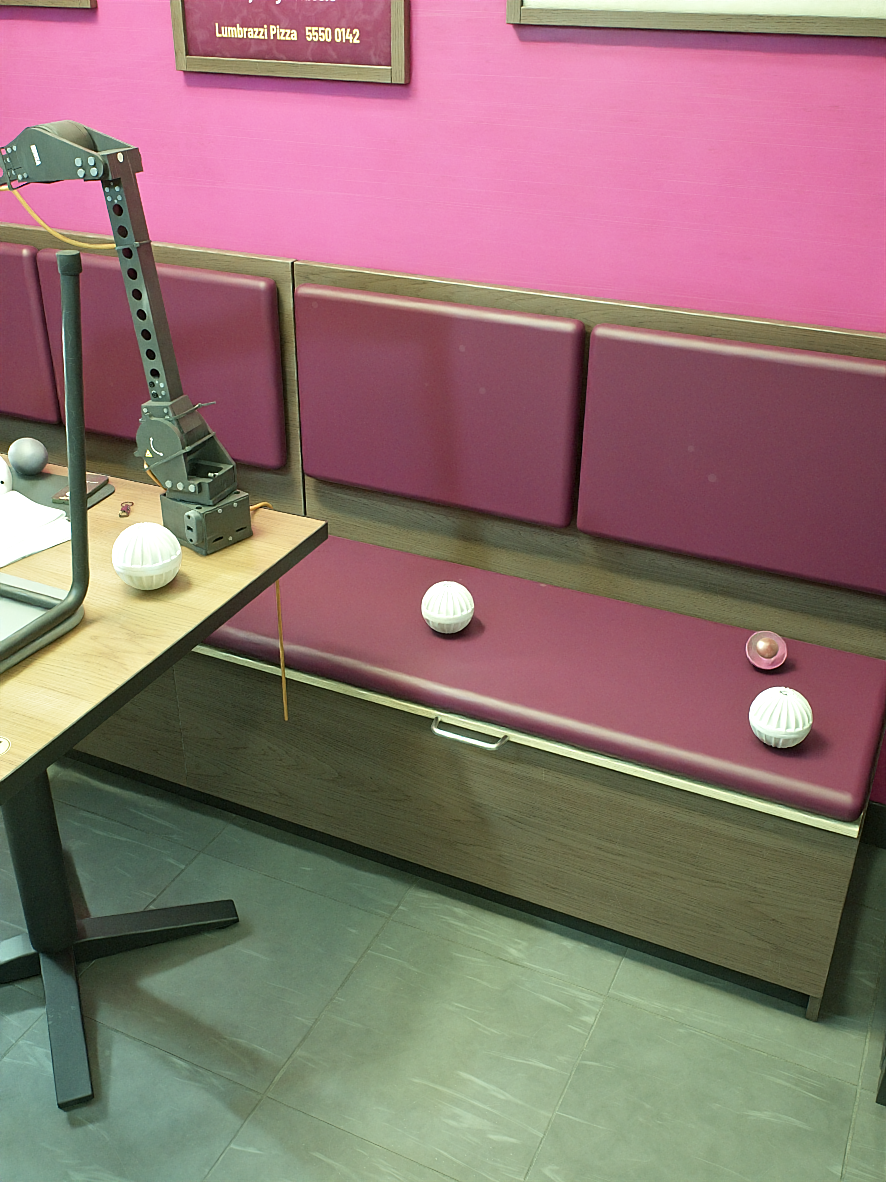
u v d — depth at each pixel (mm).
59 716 1287
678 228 1876
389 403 2162
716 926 1826
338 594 2105
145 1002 1867
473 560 2294
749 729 1751
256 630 1989
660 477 1993
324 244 2165
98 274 2322
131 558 1492
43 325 2465
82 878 2115
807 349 1841
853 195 1744
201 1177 1602
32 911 1832
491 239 2020
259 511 1766
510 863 1958
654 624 2024
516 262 2019
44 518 1704
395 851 2067
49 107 2294
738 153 1788
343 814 2083
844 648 2037
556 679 1866
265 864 2153
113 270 2302
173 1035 1811
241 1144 1646
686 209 1857
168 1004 1864
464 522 2264
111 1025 1826
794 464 1882
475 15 1866
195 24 2069
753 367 1841
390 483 2240
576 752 1779
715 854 1765
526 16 1812
